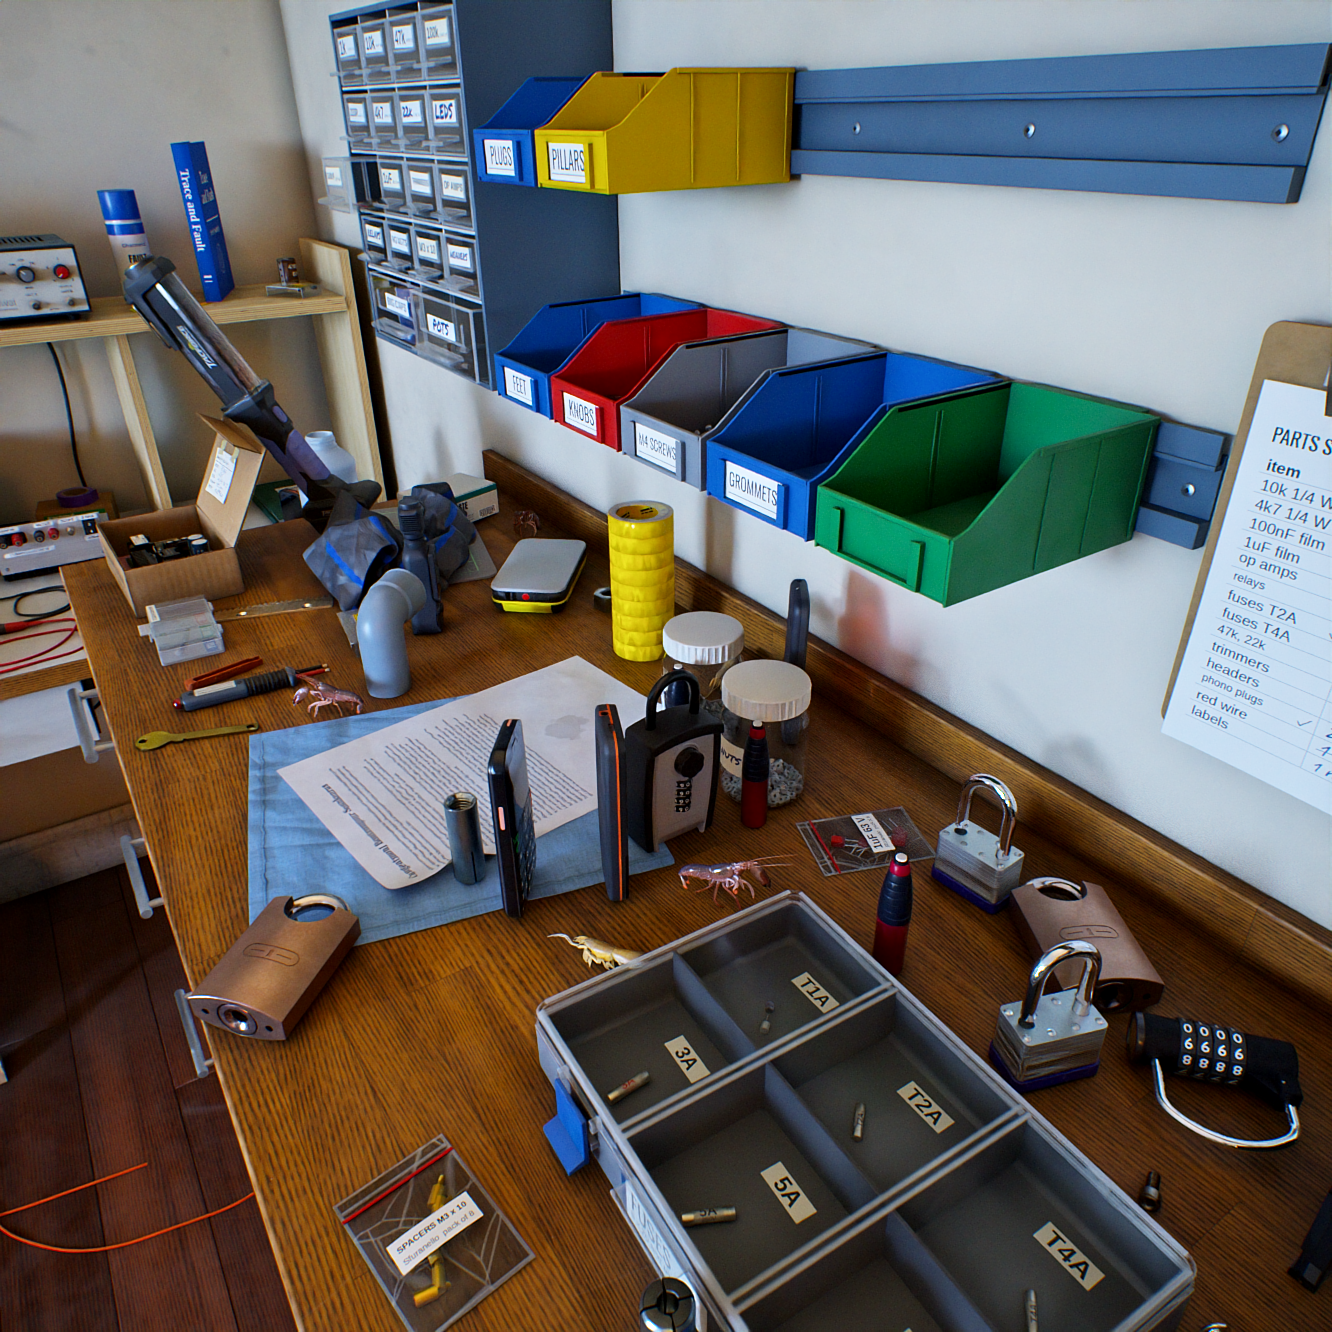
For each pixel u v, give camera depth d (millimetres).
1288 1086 511
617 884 649
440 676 936
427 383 1560
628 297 958
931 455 623
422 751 822
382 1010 588
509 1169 498
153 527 1179
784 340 803
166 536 1191
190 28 1594
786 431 696
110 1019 1723
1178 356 557
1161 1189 486
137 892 1113
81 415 1728
